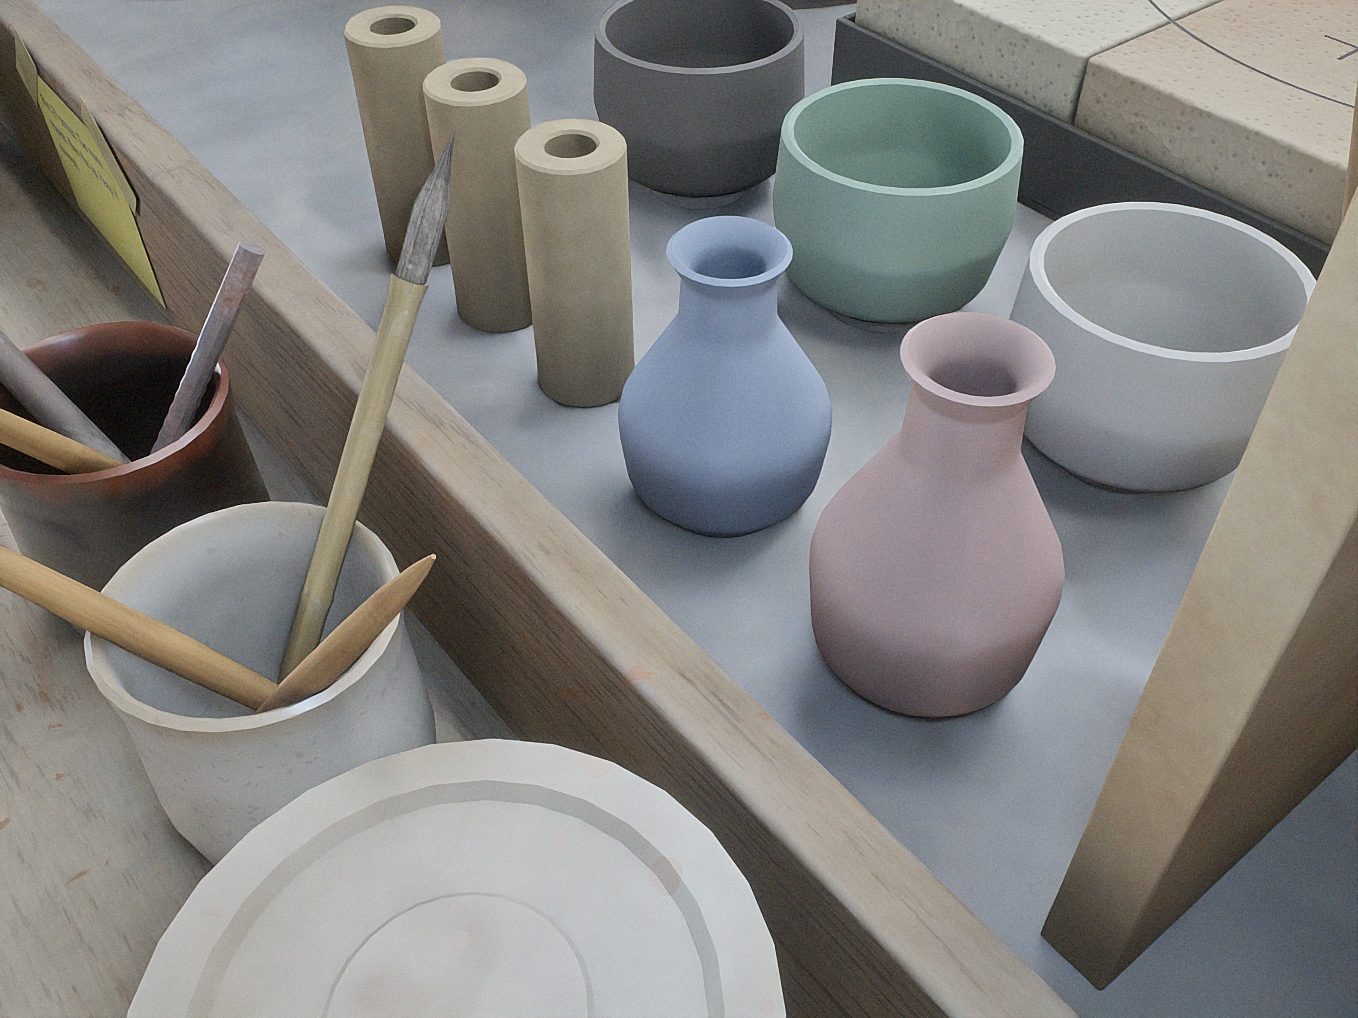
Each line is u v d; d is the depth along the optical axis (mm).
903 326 454
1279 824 310
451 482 342
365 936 240
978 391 293
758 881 286
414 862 251
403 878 248
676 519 367
